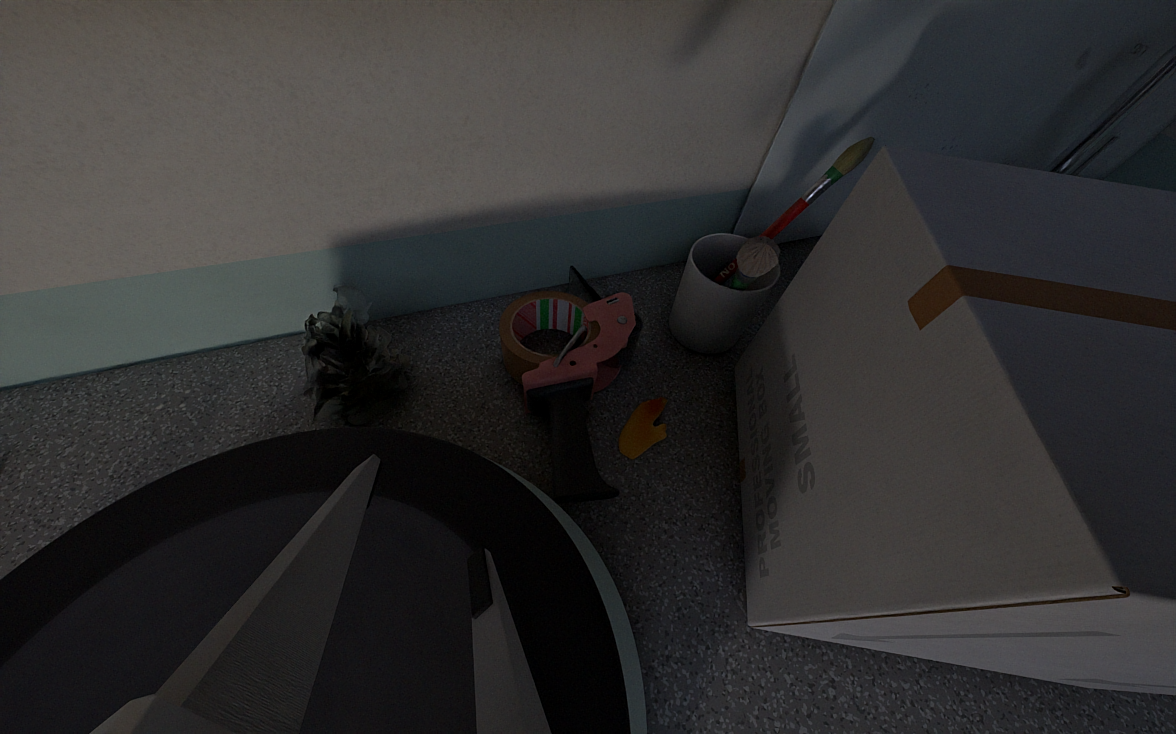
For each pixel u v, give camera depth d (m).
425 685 0.177
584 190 0.434
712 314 0.421
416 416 0.401
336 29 0.269
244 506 0.213
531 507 0.230
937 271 0.196
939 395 0.181
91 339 0.377
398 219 0.388
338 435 0.245
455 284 0.475
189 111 0.276
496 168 0.381
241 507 0.212
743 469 0.385
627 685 0.198
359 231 0.384
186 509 0.211
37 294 0.332
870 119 0.481
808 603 0.248
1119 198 0.246
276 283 0.396
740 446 0.405
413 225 0.398
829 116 0.456
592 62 0.338
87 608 0.182
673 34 0.343
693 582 0.336
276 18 0.255
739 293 0.389
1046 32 0.469
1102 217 0.231
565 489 0.328
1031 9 0.436
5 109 0.246
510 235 0.447
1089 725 0.303
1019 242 0.208
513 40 0.307
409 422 0.396
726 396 0.447
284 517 0.211
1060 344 0.166
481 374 0.436
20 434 0.357
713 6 0.336
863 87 0.441
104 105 0.259
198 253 0.350
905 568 0.182
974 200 0.229
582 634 0.196
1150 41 0.544
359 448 0.240
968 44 0.444
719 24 0.349
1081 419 0.144
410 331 0.461
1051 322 0.173
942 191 0.232
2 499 0.327
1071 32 0.482
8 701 0.163
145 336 0.393
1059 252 0.206
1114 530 0.121
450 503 0.224
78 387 0.387
